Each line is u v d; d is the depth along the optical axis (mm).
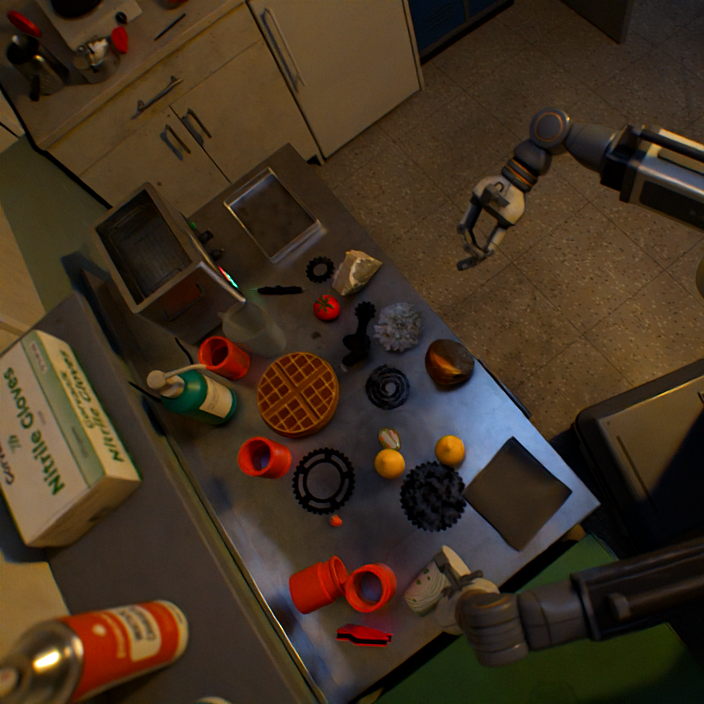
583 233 2080
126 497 576
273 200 1296
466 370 1022
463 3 2295
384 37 2032
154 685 511
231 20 1612
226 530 1002
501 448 1027
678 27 2299
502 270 2094
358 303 1178
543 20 2435
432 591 917
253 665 501
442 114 2366
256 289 1222
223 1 1541
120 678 424
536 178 852
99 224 1107
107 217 1108
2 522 552
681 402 1581
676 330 1906
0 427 556
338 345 1156
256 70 1812
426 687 914
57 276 1116
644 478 1538
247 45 1716
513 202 862
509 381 1958
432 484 998
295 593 944
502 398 1059
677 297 1941
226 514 1048
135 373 1132
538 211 2142
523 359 1973
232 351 1099
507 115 2305
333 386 1089
